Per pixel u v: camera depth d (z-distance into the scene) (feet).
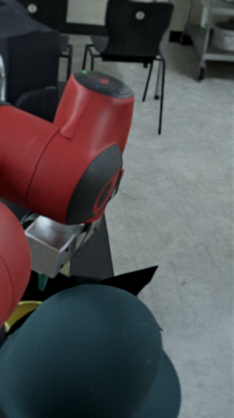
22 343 3.067
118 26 13.457
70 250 3.031
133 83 16.972
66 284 3.353
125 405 3.106
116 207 11.993
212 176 13.333
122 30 13.516
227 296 10.214
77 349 2.921
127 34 13.580
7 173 2.466
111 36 13.604
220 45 17.774
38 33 6.006
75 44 18.943
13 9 6.041
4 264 1.761
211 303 10.035
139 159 13.604
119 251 10.888
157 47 13.896
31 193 2.475
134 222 11.648
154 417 3.351
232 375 8.842
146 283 3.541
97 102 2.558
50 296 3.430
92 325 2.943
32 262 2.990
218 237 11.536
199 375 8.779
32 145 2.456
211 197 12.642
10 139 2.461
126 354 2.963
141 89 16.698
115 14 13.285
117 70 17.607
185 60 18.805
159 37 13.759
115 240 11.135
